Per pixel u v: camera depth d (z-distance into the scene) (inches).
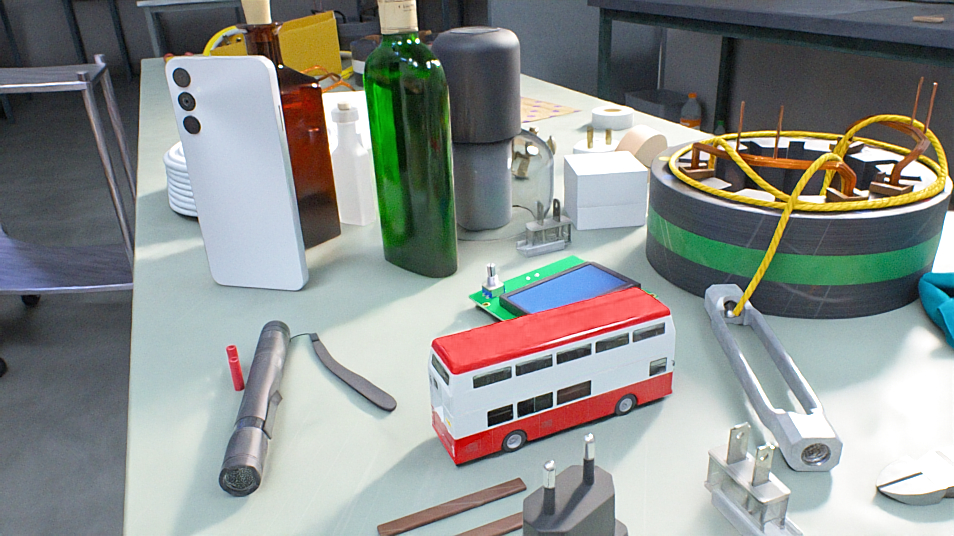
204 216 20.35
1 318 95.69
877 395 15.09
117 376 81.40
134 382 16.70
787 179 23.69
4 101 204.61
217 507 12.85
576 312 14.16
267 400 14.74
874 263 17.44
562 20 135.63
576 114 39.68
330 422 14.99
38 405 76.81
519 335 13.44
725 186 19.29
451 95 22.19
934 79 95.64
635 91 148.89
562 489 9.06
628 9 105.51
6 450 70.04
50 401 77.40
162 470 13.83
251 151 19.10
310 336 18.08
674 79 144.95
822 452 13.06
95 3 268.34
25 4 260.04
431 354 13.55
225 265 20.92
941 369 15.87
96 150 175.53
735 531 11.85
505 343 13.21
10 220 131.20
